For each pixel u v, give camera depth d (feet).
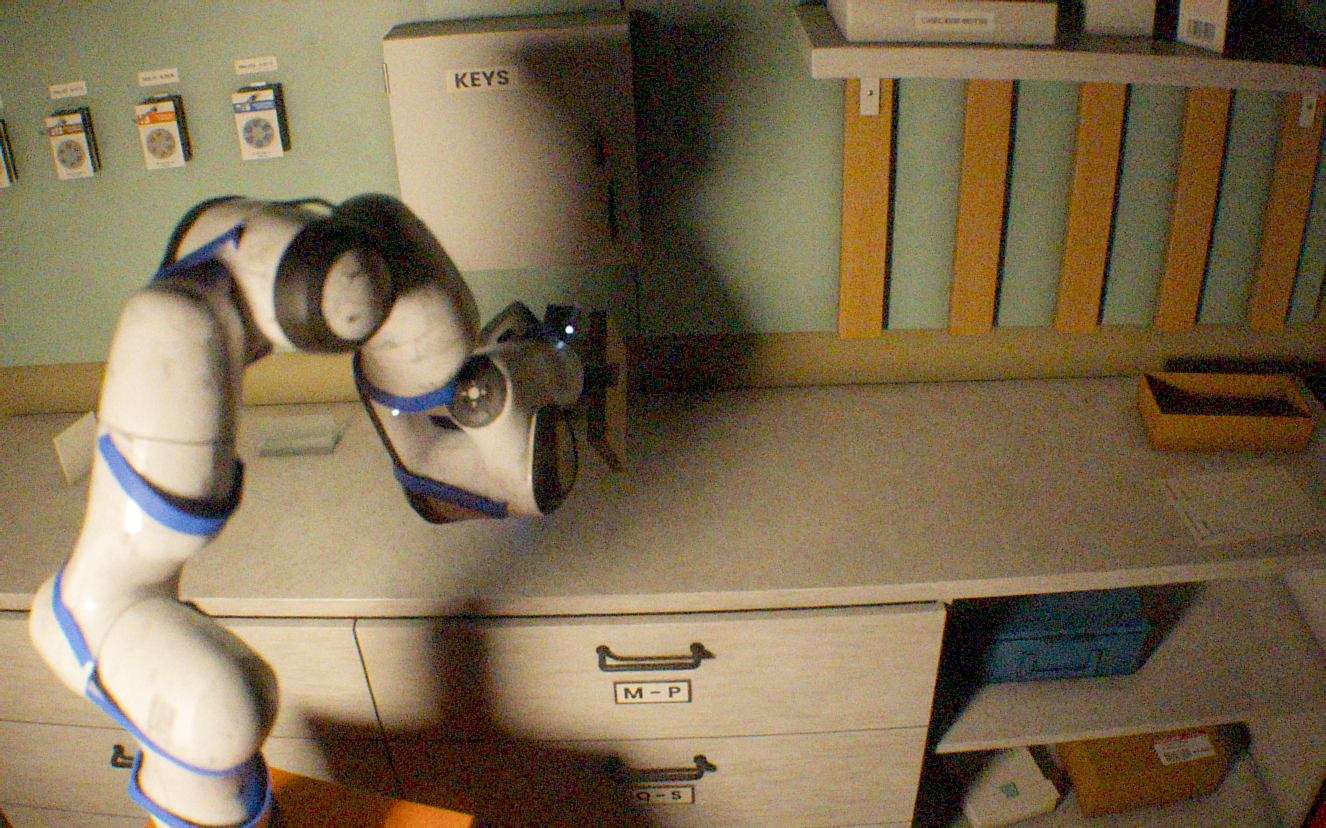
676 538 4.726
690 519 4.829
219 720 2.564
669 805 5.019
